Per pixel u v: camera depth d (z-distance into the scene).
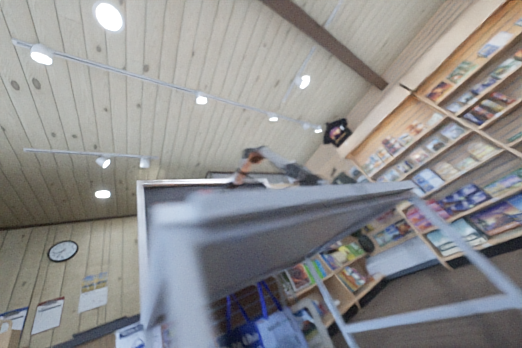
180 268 0.239
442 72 2.307
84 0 1.283
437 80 2.344
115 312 2.390
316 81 2.646
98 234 2.876
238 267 0.732
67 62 1.486
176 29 1.596
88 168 2.273
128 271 2.737
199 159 2.913
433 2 2.413
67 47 1.422
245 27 1.789
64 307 2.223
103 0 1.315
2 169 1.897
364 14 2.165
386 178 2.713
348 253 3.048
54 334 2.058
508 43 1.798
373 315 1.887
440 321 1.217
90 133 1.969
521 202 1.777
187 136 2.490
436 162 2.363
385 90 3.045
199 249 0.291
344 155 2.976
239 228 0.322
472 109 1.994
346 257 2.948
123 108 1.910
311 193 0.432
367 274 3.237
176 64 1.797
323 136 3.832
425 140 2.450
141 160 2.295
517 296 0.693
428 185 2.308
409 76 2.284
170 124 2.257
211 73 1.990
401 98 2.352
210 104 2.264
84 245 2.707
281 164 0.722
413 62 2.745
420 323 1.313
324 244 1.388
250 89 2.325
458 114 2.059
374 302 2.269
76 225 2.825
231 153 3.108
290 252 1.007
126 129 2.089
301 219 0.413
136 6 1.401
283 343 1.209
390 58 2.879
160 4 1.443
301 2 1.815
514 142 1.760
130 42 1.543
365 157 3.065
